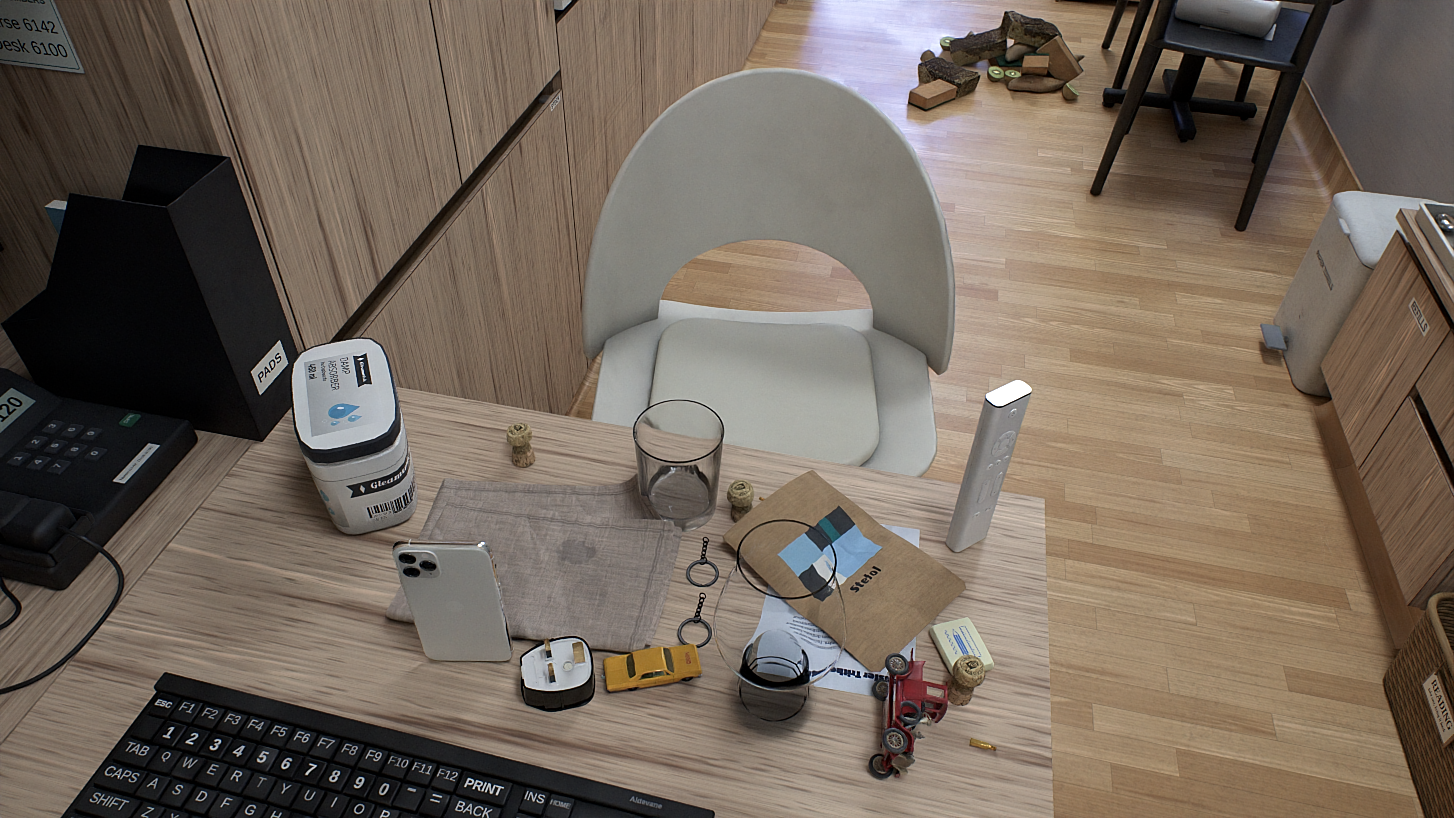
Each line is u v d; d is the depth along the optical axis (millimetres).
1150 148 3023
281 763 694
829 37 3646
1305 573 1795
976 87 3336
